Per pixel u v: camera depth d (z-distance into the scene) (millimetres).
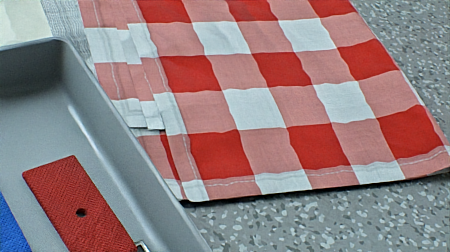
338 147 404
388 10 511
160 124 381
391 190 398
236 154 383
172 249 331
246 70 422
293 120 405
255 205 369
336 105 421
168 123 381
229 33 441
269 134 395
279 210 371
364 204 387
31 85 382
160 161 369
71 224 329
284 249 356
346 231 372
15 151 354
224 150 382
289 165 387
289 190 376
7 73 369
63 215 331
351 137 410
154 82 398
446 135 438
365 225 377
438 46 496
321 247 362
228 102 401
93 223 332
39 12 426
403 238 378
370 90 433
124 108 383
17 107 372
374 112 423
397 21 504
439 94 462
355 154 403
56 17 424
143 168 335
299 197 380
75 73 371
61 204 334
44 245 324
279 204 373
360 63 445
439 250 378
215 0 459
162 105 388
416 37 497
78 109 377
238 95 407
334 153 400
